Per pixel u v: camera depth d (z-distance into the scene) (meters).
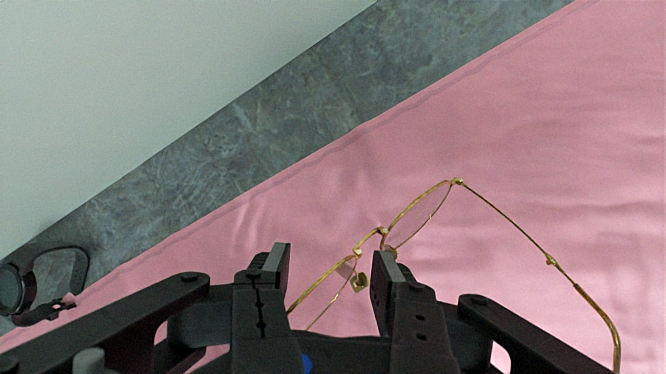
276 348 0.066
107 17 0.220
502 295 0.291
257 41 0.305
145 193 0.409
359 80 0.334
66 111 0.278
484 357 0.108
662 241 0.260
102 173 0.391
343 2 0.310
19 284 0.356
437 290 0.306
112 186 0.424
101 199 0.429
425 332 0.081
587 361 0.085
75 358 0.070
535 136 0.287
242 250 0.366
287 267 0.153
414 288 0.115
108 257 0.423
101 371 0.072
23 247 0.377
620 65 0.271
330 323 0.335
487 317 0.102
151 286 0.102
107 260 0.423
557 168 0.281
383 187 0.320
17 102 0.249
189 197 0.390
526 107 0.289
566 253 0.278
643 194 0.264
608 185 0.271
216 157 0.381
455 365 0.066
